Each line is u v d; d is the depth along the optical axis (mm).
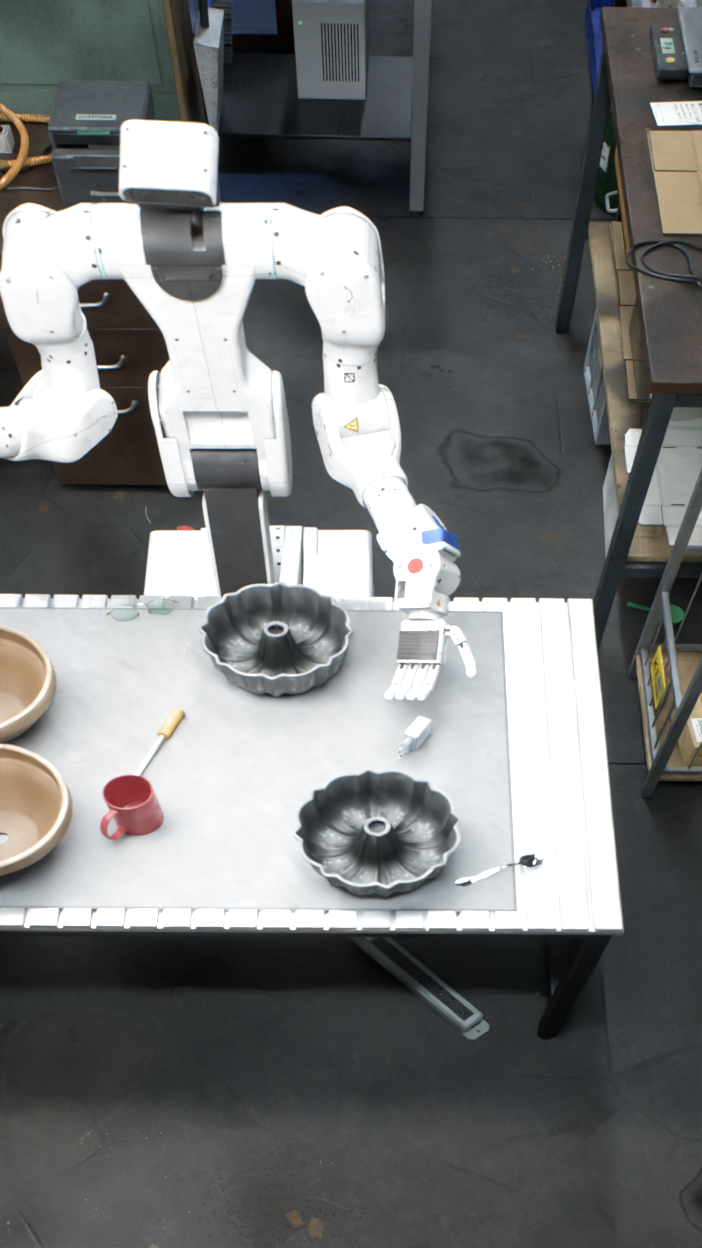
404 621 1859
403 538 1810
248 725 1947
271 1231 2251
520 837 1867
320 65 3502
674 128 2437
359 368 1771
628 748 2777
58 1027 2442
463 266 3597
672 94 2494
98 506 3123
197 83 2718
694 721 2582
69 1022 2447
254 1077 2395
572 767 1915
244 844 1842
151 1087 2383
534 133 3921
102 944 2530
